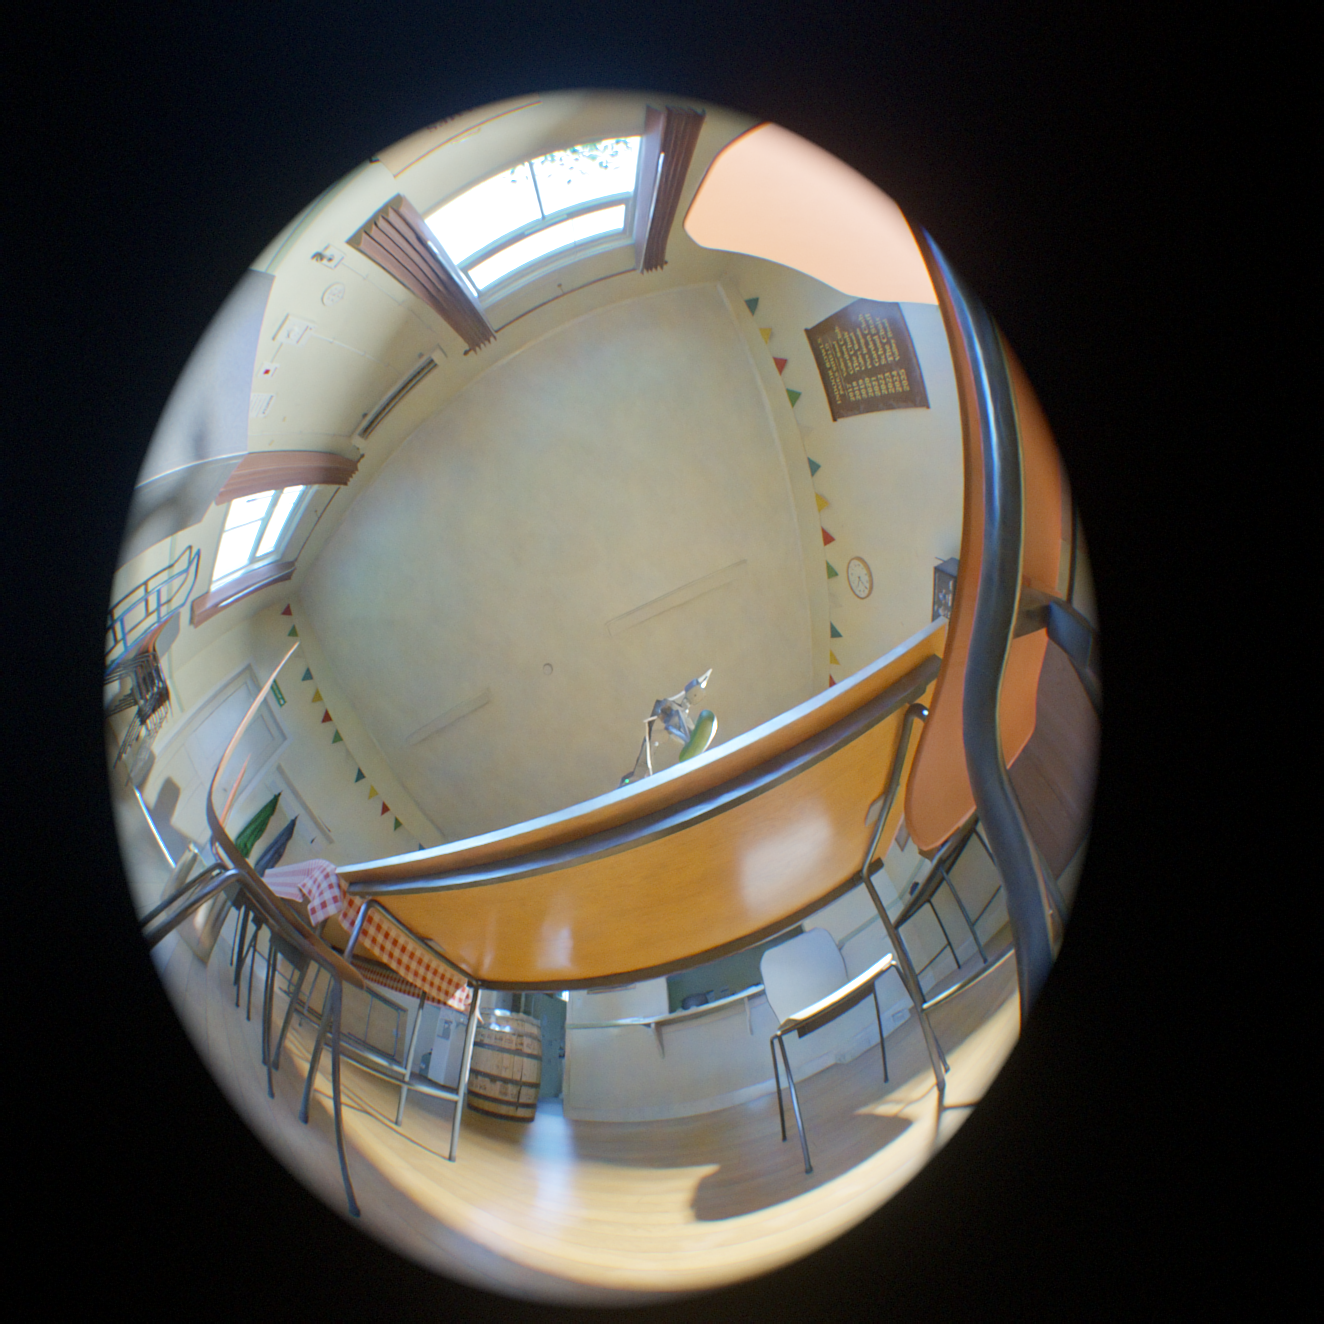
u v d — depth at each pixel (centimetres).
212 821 15.2
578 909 59.6
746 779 41.2
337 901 57.9
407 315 76.1
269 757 181.1
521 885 55.6
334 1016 19.4
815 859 56.6
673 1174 35.8
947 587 69.9
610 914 60.7
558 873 53.2
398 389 121.5
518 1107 120.6
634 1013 229.1
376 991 202.5
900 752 40.2
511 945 71.2
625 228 74.4
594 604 280.5
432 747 352.2
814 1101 54.3
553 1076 388.7
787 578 264.6
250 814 137.8
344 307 40.4
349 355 70.3
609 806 45.2
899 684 35.0
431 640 291.3
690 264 111.9
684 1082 157.4
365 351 77.3
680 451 219.6
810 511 208.4
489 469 223.5
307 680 252.0
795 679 314.0
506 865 49.4
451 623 284.4
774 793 45.3
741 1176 23.0
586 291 130.2
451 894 59.6
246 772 147.1
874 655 181.3
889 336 44.1
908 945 128.3
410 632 286.3
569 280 112.8
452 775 371.7
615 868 52.4
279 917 18.4
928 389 42.1
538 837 48.5
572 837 48.4
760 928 71.3
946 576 68.7
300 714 234.4
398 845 335.6
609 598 278.2
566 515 245.2
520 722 335.4
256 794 151.6
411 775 374.8
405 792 381.7
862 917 181.6
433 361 120.9
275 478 82.9
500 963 79.8
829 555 205.5
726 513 241.7
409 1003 236.2
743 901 61.6
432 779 376.3
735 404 195.7
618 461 225.0
